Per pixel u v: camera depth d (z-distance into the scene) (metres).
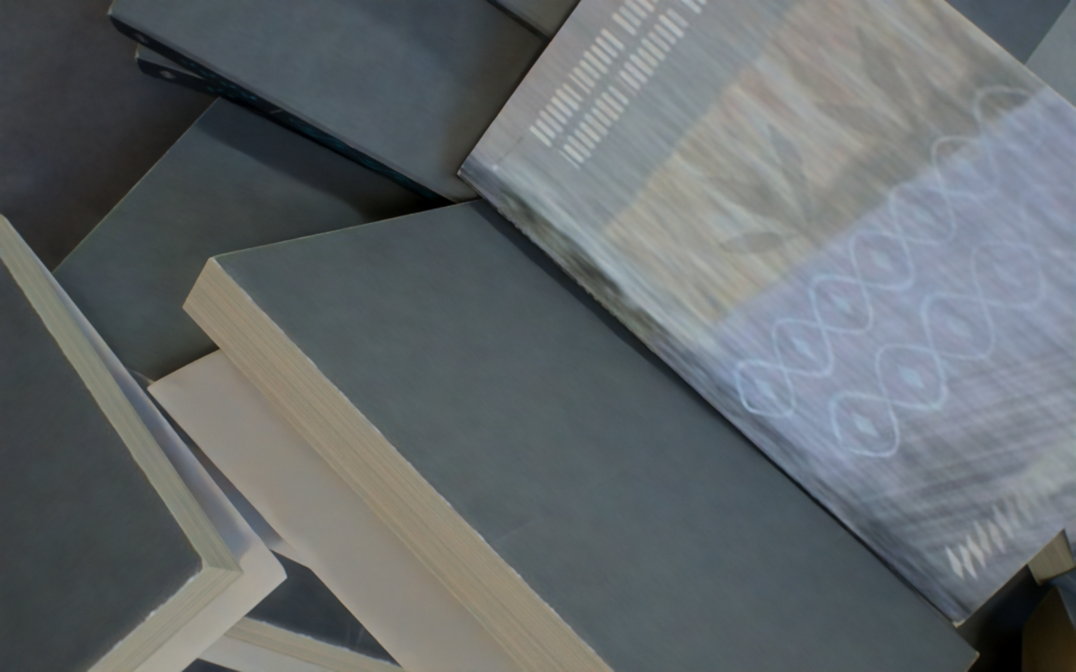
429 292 0.358
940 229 0.354
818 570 0.355
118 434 0.317
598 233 0.386
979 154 0.347
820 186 0.362
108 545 0.312
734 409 0.382
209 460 0.391
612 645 0.295
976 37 0.341
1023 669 0.388
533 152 0.389
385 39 0.418
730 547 0.343
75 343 0.335
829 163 0.360
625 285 0.386
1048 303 0.348
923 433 0.364
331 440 0.314
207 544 0.312
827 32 0.354
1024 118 0.341
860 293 0.364
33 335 0.329
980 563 0.365
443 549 0.305
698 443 0.371
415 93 0.417
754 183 0.368
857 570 0.364
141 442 0.324
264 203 0.412
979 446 0.360
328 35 0.417
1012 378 0.354
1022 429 0.356
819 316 0.368
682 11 0.367
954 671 0.353
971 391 0.358
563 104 0.383
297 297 0.328
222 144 0.423
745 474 0.371
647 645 0.301
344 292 0.339
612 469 0.342
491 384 0.342
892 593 0.364
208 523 0.321
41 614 0.314
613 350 0.383
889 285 0.361
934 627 0.363
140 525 0.311
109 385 0.333
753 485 0.369
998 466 0.359
